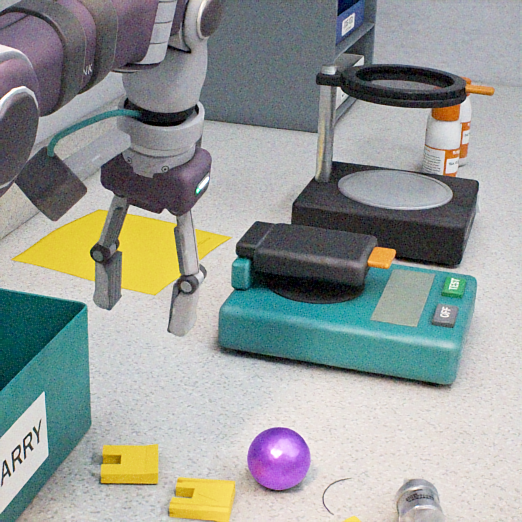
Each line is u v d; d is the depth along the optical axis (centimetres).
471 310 92.4
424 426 80.6
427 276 95.4
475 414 82.4
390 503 71.2
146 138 55.0
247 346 88.8
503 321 98.0
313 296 90.3
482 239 117.1
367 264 89.3
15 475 66.0
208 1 51.1
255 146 145.4
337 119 156.6
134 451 74.1
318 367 88.6
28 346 77.6
